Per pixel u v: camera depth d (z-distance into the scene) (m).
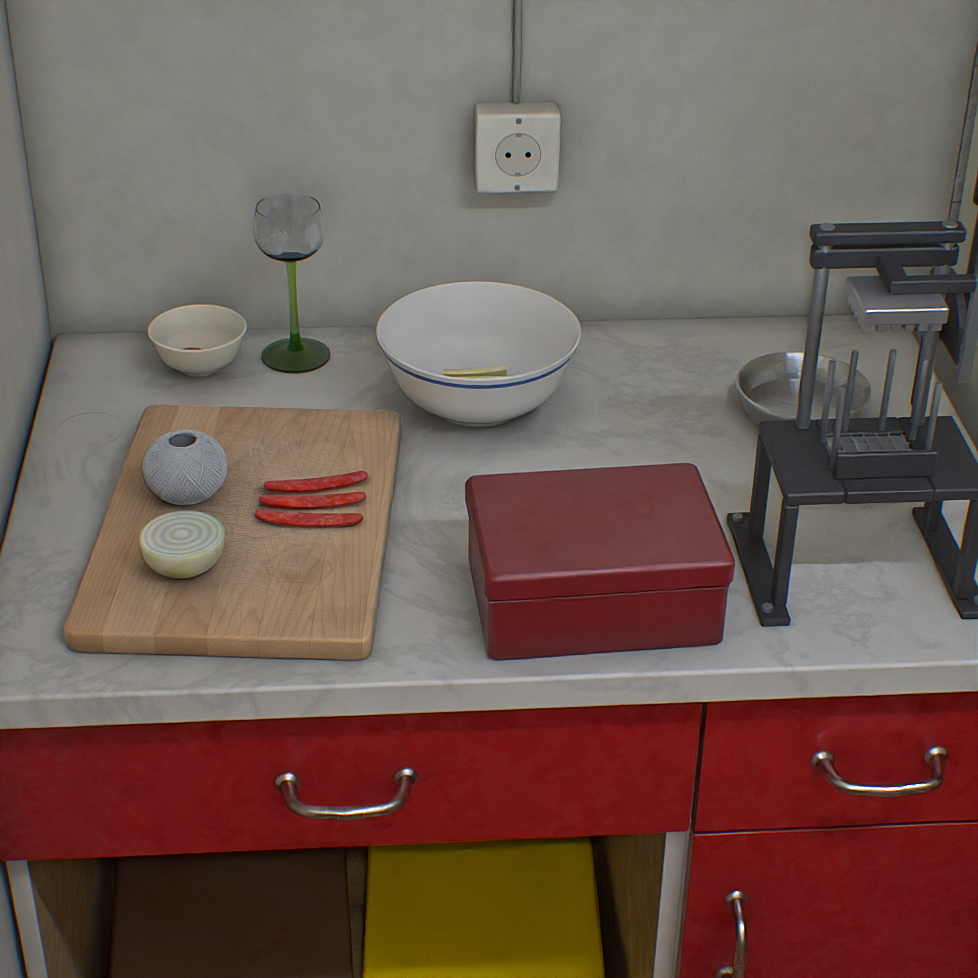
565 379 1.861
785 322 1.969
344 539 1.583
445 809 1.565
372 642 1.490
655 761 1.552
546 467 1.723
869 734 1.553
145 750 1.503
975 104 1.862
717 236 1.924
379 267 1.915
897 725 1.549
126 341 1.916
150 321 1.930
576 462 1.731
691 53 1.809
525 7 1.771
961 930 1.698
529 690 1.470
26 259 1.802
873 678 1.490
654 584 1.452
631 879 1.858
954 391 1.933
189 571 1.512
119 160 1.828
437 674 1.466
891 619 1.534
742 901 1.645
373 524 1.602
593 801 1.572
